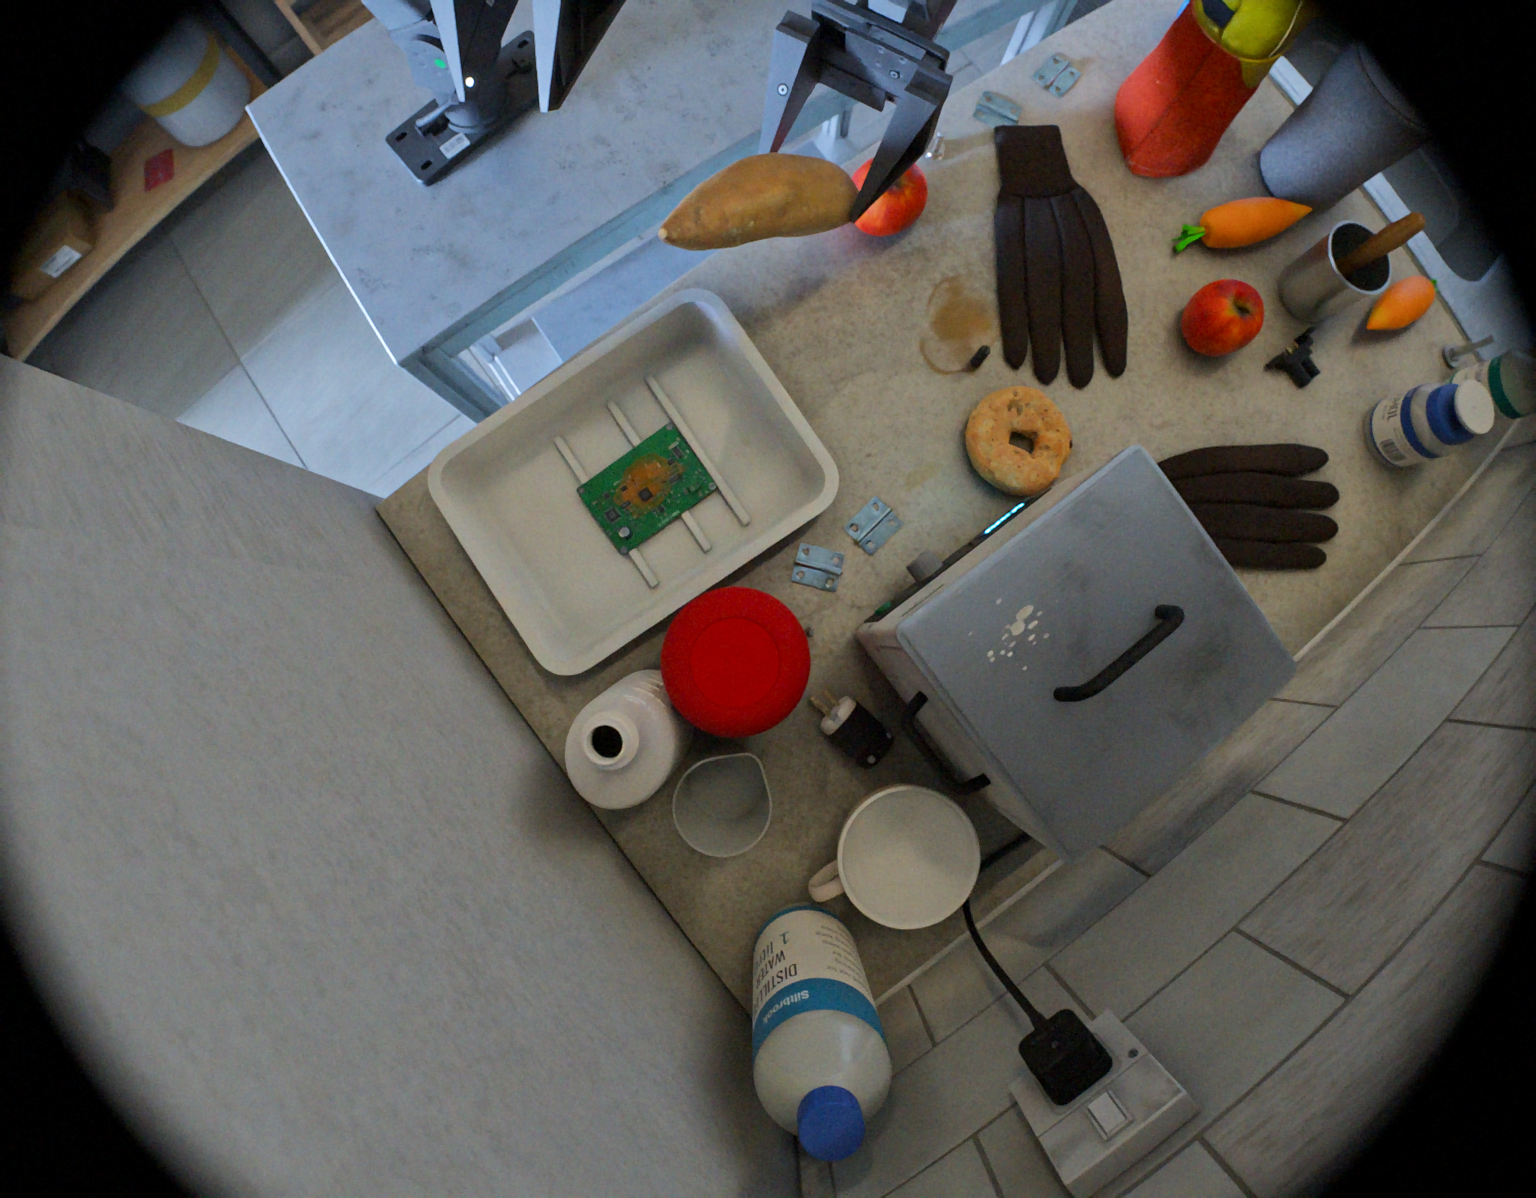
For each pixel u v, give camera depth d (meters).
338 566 0.481
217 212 1.552
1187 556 0.413
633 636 0.563
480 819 0.431
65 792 0.193
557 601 0.606
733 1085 0.479
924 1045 0.501
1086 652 0.410
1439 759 0.381
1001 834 0.601
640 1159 0.330
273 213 1.551
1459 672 0.427
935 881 0.571
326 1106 0.206
